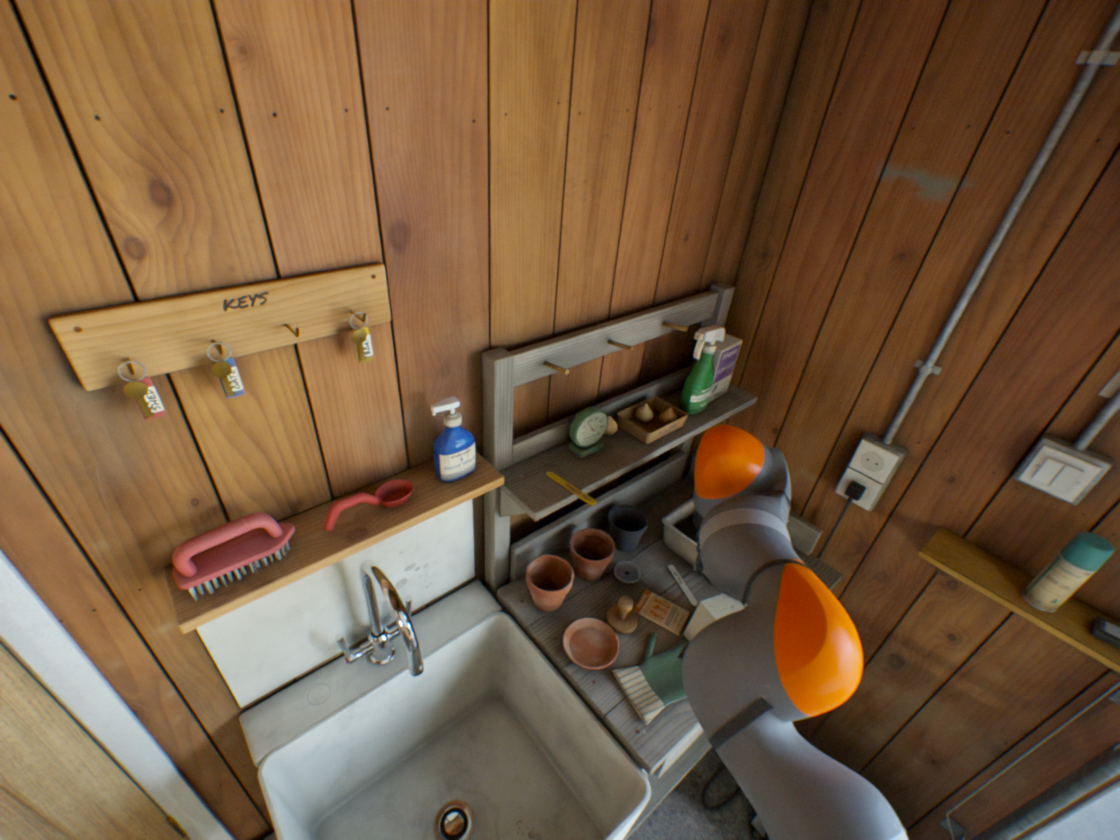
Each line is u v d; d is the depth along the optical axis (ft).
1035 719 3.913
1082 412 3.148
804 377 4.434
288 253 2.227
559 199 2.988
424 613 4.016
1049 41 2.764
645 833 5.266
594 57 2.692
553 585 4.156
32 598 2.209
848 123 3.586
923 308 3.602
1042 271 3.124
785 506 2.816
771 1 3.280
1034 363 3.244
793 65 3.713
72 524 2.211
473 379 3.243
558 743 3.957
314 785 3.547
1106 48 2.592
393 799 3.865
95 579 2.381
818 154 3.792
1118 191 2.752
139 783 3.126
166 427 2.259
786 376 4.559
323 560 2.646
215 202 1.980
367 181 2.287
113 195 1.790
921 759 4.772
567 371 3.229
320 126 2.075
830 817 1.764
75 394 1.997
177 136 1.820
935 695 4.464
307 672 3.589
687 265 4.074
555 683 3.711
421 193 2.464
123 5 1.596
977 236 3.254
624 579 4.216
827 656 1.919
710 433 3.139
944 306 3.505
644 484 4.905
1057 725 3.813
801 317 4.284
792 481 4.860
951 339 3.536
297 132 2.036
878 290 3.781
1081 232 2.904
